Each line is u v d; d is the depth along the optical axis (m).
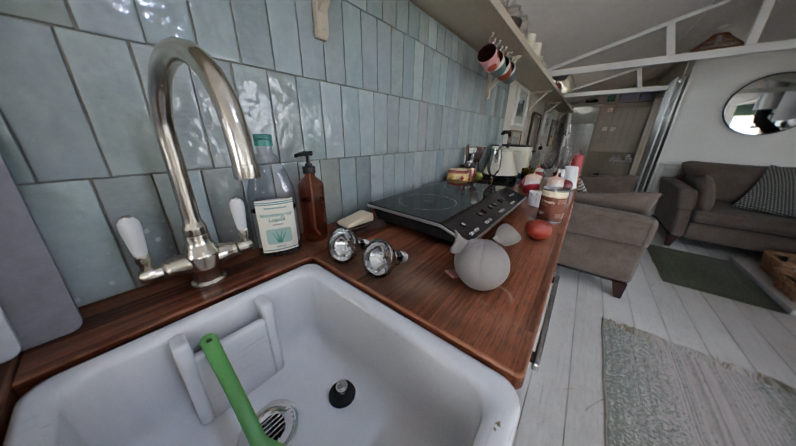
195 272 0.416
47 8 0.300
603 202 1.739
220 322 0.385
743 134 2.730
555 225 0.751
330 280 0.463
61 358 0.292
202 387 0.354
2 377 0.269
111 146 0.364
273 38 0.502
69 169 0.339
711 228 2.407
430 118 1.045
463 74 1.194
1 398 0.249
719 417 1.018
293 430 0.369
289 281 0.471
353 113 0.710
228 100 0.243
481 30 1.014
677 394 1.108
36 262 0.303
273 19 0.495
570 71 2.485
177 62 0.279
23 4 0.288
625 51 2.559
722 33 2.348
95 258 0.376
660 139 3.193
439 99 1.068
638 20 1.882
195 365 0.341
